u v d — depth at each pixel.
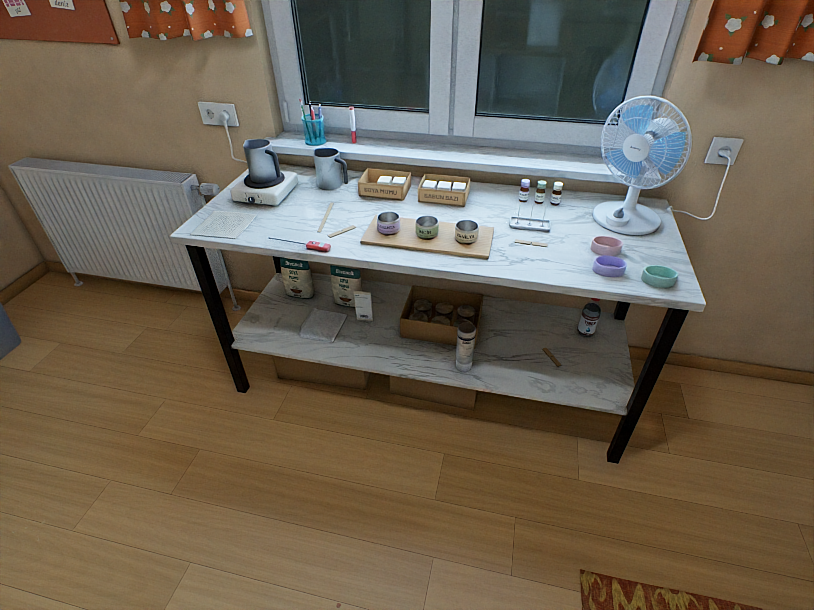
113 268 2.481
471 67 1.678
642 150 1.396
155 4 1.606
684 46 1.453
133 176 2.115
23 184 2.262
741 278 1.867
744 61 1.442
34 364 2.231
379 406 2.023
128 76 1.936
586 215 1.640
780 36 1.306
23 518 1.666
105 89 1.996
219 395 2.077
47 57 1.966
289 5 1.694
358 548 1.576
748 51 1.388
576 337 1.929
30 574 1.525
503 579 1.500
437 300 2.058
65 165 2.205
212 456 1.847
